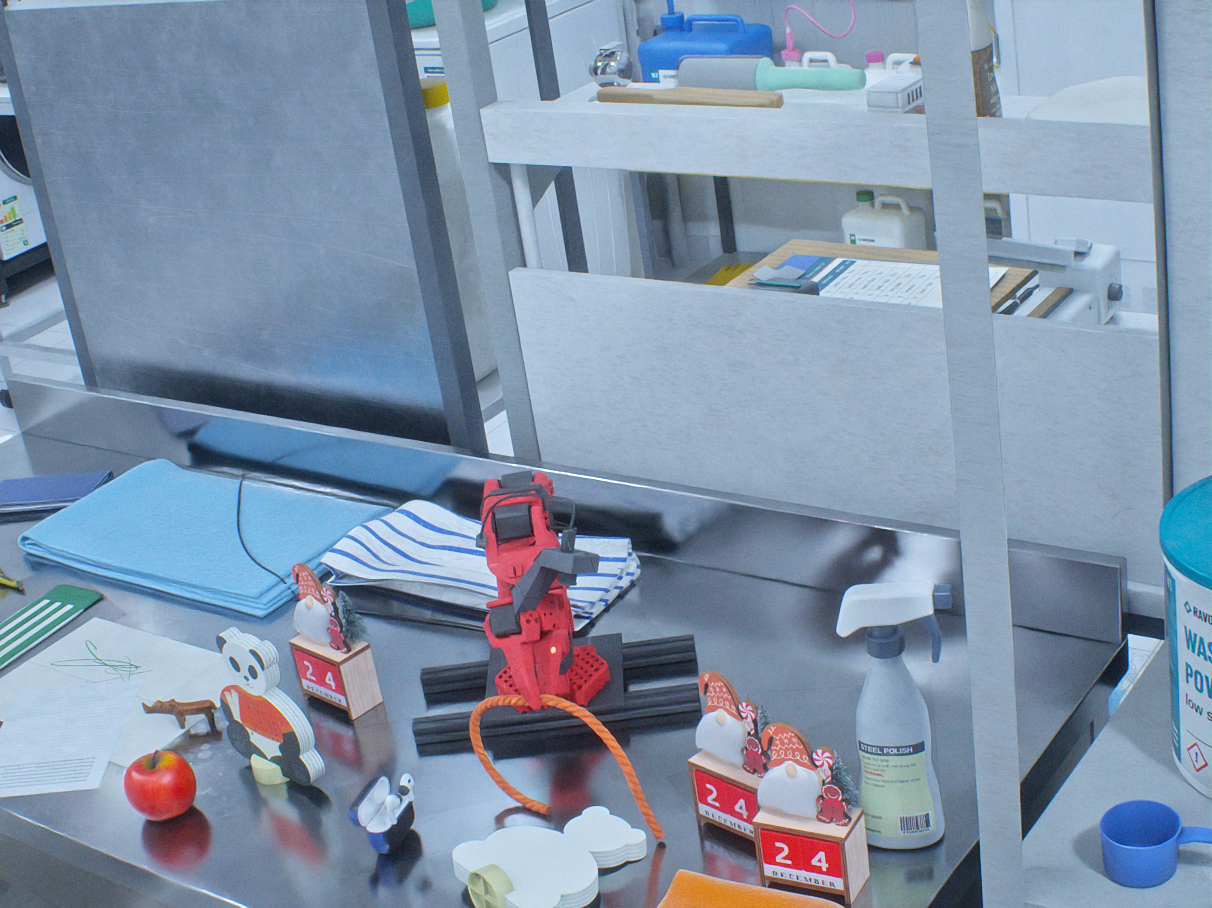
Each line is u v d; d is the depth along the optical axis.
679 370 2.085
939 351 1.881
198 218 2.427
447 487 2.274
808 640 1.916
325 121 2.221
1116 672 1.814
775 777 1.515
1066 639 1.843
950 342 1.271
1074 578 1.816
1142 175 1.674
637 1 5.237
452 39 2.064
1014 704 1.371
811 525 1.977
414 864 1.661
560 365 2.184
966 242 1.230
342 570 2.139
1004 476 1.900
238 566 2.214
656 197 5.597
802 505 1.993
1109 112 1.796
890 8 4.879
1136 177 1.678
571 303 2.133
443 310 2.242
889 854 1.577
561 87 4.855
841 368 1.959
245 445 2.466
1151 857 1.420
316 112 2.223
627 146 1.994
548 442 2.248
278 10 2.187
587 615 2.008
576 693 1.808
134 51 2.363
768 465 2.071
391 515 2.246
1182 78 1.540
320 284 2.346
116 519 2.389
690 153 1.951
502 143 2.090
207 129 2.345
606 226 5.098
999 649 1.357
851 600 1.500
